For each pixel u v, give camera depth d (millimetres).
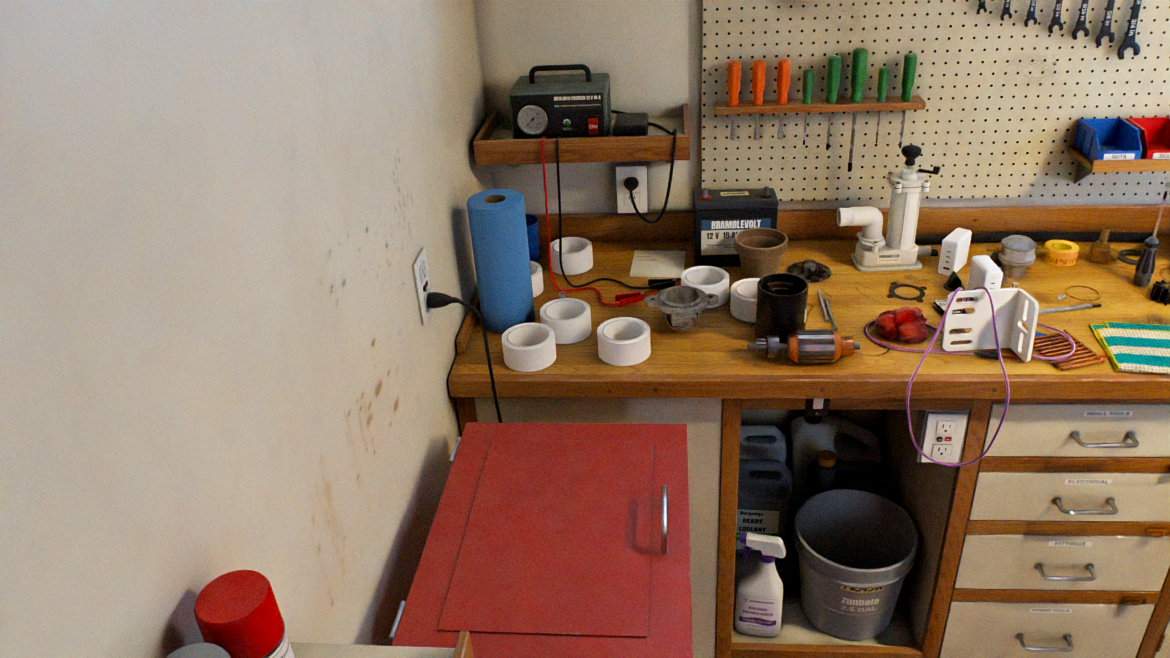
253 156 899
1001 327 1617
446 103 1670
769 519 2190
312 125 1048
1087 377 1539
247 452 883
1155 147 1878
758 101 1893
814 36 1860
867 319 1754
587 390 1632
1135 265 1890
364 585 1212
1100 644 1889
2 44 559
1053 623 1870
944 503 1788
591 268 2021
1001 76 1867
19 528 571
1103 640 1882
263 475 917
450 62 1701
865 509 2101
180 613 759
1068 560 1781
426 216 1531
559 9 1901
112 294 670
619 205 2058
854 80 1854
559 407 1703
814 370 1606
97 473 651
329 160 1099
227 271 846
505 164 1978
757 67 1856
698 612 1944
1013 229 2038
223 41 839
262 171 919
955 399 1615
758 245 1935
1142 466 1654
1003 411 1619
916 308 1688
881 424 2335
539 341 1720
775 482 2182
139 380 704
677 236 2118
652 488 1352
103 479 658
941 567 1818
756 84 1874
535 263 1948
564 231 2137
